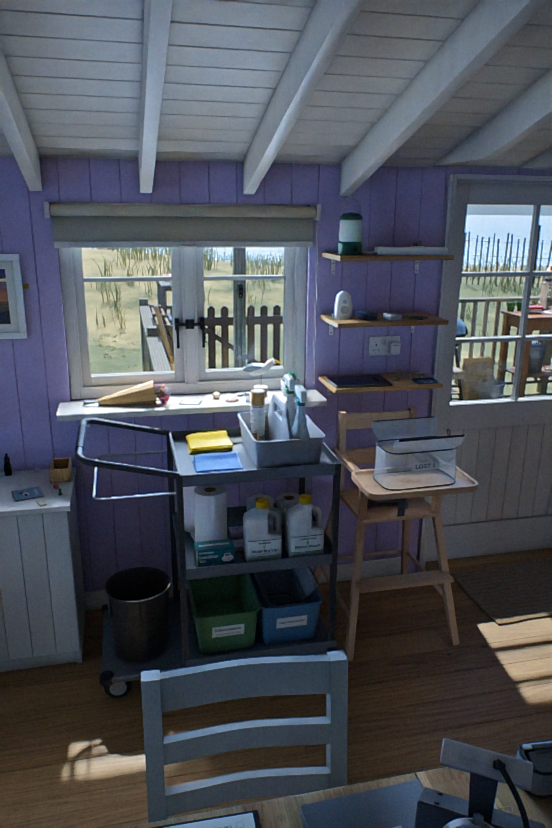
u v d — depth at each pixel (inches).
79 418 101.15
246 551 94.48
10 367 103.58
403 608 119.83
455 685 100.35
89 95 78.94
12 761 85.81
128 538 116.24
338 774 52.46
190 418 112.50
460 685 100.35
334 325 105.11
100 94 78.69
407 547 124.72
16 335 101.65
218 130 90.82
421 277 114.57
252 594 101.25
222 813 44.53
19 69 72.11
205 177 102.00
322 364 115.08
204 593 110.37
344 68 75.74
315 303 111.79
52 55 69.61
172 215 100.66
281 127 79.60
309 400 109.13
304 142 96.65
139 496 86.92
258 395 98.34
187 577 90.94
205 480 87.44
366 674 102.58
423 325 117.24
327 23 59.72
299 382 110.46
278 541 94.56
